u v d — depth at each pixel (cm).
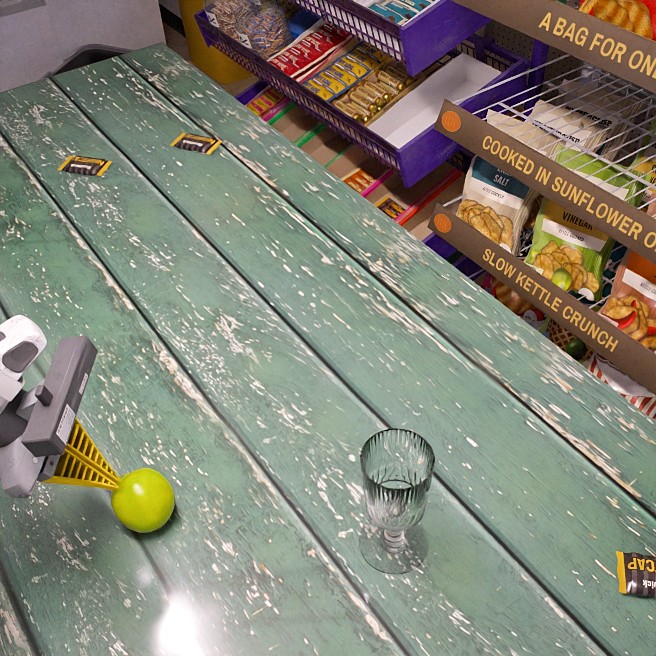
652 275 136.2
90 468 82.3
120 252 125.3
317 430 98.2
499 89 164.9
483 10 127.0
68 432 70.9
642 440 95.4
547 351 106.6
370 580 83.5
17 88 166.9
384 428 98.0
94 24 323.1
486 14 126.7
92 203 135.4
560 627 79.1
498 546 85.8
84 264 123.4
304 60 186.4
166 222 130.7
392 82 173.5
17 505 91.7
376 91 173.0
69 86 166.7
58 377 73.1
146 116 156.4
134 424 99.9
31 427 69.5
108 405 102.3
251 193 135.9
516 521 88.0
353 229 127.5
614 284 141.4
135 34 336.0
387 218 129.4
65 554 86.9
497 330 109.8
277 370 105.7
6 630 80.9
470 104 162.1
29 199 136.9
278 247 124.8
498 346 107.5
